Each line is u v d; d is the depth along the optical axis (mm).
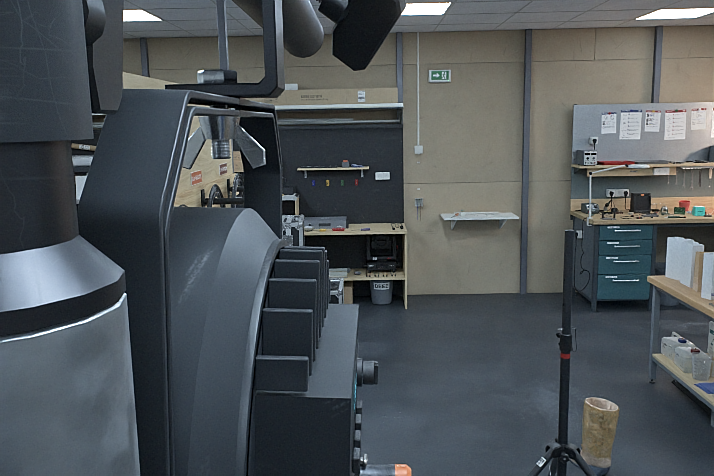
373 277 6806
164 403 216
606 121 6936
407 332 6047
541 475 3576
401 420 4266
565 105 7006
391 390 4746
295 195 6876
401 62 6901
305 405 283
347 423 284
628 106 6908
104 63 183
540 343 5680
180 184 2525
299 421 285
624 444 3899
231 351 274
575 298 7081
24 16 112
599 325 6143
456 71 6966
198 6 5196
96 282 125
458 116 7041
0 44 109
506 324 6227
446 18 6048
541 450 3846
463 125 7055
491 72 6962
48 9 116
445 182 7155
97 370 124
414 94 7011
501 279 7318
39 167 119
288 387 282
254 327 286
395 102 6766
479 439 3992
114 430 130
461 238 7251
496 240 7249
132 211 207
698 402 4423
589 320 6301
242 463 264
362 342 5797
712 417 4080
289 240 5936
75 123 122
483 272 7309
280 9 335
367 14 320
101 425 125
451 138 7079
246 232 325
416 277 7329
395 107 6648
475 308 6778
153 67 7006
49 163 122
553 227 7217
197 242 303
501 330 6052
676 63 6920
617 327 6074
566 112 7017
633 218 6452
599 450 3510
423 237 7256
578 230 6837
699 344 5581
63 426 118
